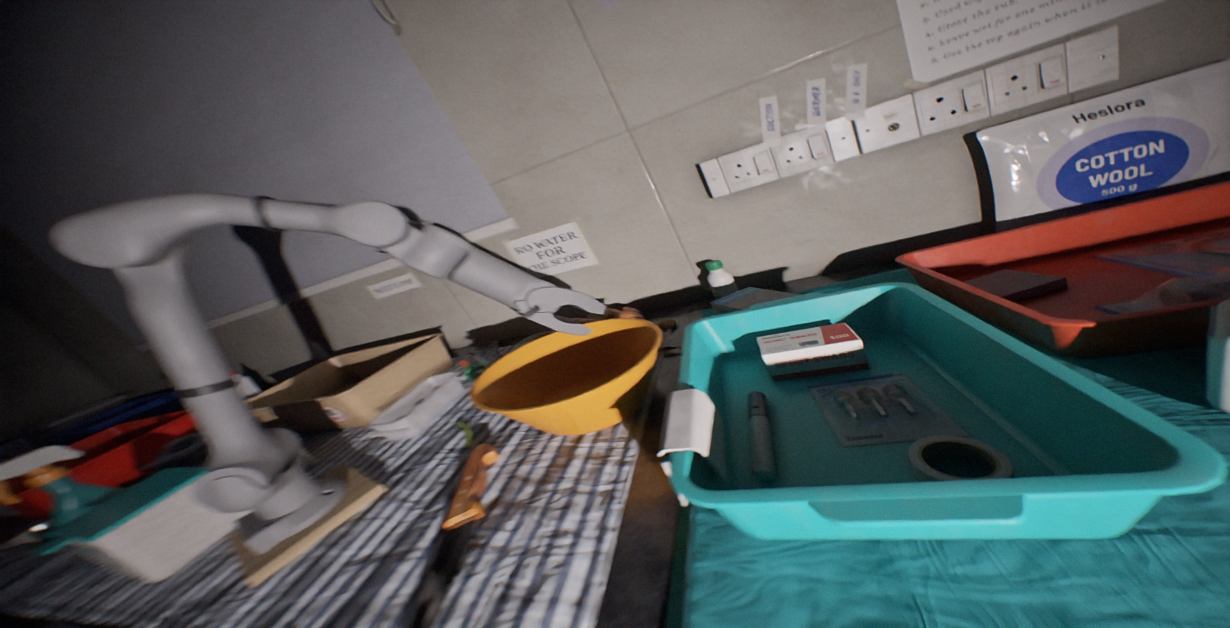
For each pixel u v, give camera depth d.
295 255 1.036
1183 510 0.227
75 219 0.364
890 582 0.239
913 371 0.412
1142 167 0.551
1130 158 0.550
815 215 0.736
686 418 0.338
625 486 0.388
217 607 0.405
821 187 0.711
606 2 0.652
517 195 0.861
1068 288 0.467
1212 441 0.258
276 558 0.432
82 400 1.736
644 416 0.496
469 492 0.433
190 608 0.417
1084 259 0.518
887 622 0.220
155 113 0.916
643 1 0.639
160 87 0.877
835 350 0.436
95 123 0.976
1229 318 0.261
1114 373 0.333
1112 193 0.575
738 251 0.805
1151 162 0.546
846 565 0.255
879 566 0.249
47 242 1.279
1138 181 0.560
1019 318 0.388
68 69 0.914
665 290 0.889
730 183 0.717
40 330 1.703
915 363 0.423
